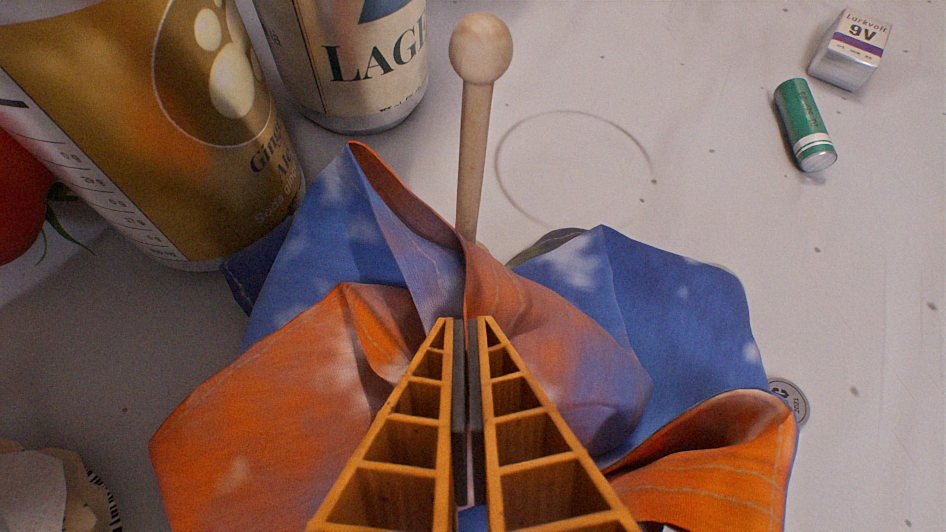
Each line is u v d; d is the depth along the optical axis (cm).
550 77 24.2
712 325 16.2
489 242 19.1
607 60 25.0
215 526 12.0
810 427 16.0
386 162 20.9
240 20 12.7
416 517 6.2
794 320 18.0
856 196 21.2
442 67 24.1
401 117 20.9
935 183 21.8
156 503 14.0
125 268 17.7
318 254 15.4
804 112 21.8
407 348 12.8
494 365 8.6
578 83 24.0
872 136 23.1
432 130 21.9
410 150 21.3
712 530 8.8
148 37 9.9
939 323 18.2
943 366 17.3
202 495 12.2
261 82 13.9
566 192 20.5
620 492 10.5
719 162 21.8
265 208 15.7
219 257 16.0
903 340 17.7
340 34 16.3
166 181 12.6
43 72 9.3
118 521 13.5
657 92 24.0
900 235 20.2
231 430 12.4
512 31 25.9
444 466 6.0
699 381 15.6
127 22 9.4
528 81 23.9
